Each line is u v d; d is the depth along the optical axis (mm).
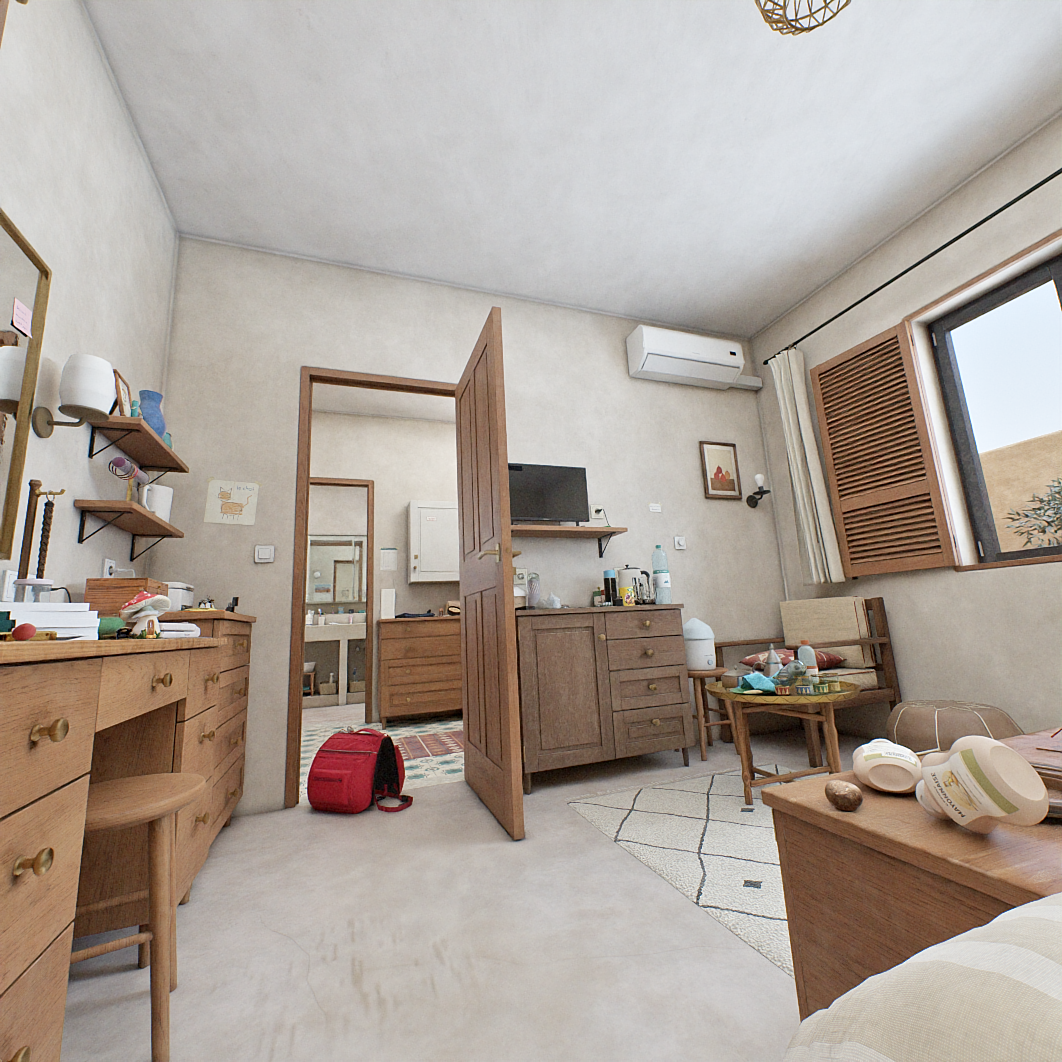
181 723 1292
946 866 599
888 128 2203
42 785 685
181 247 2562
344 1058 905
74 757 765
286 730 2310
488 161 2258
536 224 2628
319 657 5841
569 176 2356
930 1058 272
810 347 3332
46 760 693
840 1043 324
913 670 2694
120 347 1961
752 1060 857
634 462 3257
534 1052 897
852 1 1735
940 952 332
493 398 2125
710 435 3522
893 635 2796
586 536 2976
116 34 1718
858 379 2969
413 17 1714
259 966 1173
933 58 1930
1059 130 2172
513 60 1861
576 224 2642
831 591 3158
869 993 337
